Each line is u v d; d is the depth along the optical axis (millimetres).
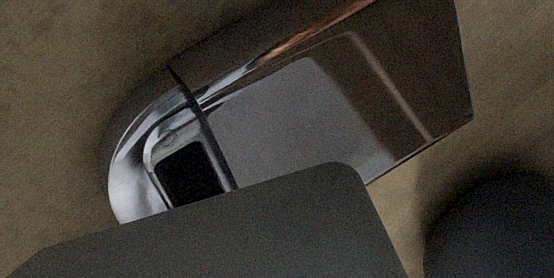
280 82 180
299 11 182
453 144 249
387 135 204
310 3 183
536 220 249
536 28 239
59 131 185
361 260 101
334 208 116
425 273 259
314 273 102
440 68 200
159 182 188
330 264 102
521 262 253
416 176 249
